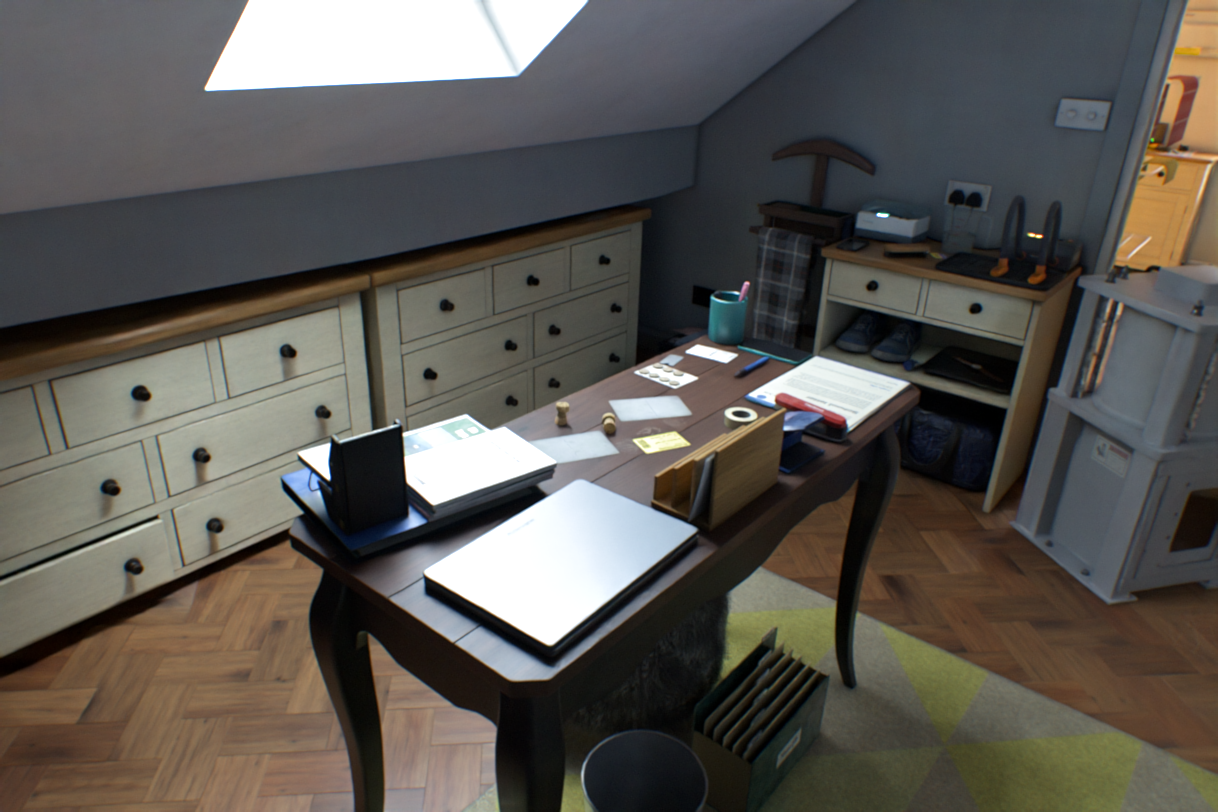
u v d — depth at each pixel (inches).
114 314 84.18
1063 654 88.79
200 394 88.11
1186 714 81.55
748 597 95.41
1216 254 220.65
